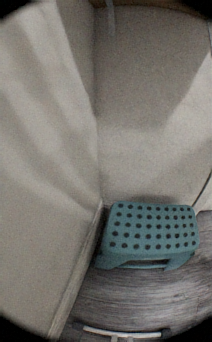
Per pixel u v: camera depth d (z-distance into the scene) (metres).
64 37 0.087
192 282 0.199
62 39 0.087
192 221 0.277
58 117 0.161
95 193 0.417
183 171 0.337
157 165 0.353
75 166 0.246
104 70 0.230
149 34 0.126
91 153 0.329
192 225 0.265
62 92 0.151
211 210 0.510
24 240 0.104
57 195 0.189
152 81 0.220
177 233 0.257
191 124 0.250
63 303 0.137
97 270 0.347
